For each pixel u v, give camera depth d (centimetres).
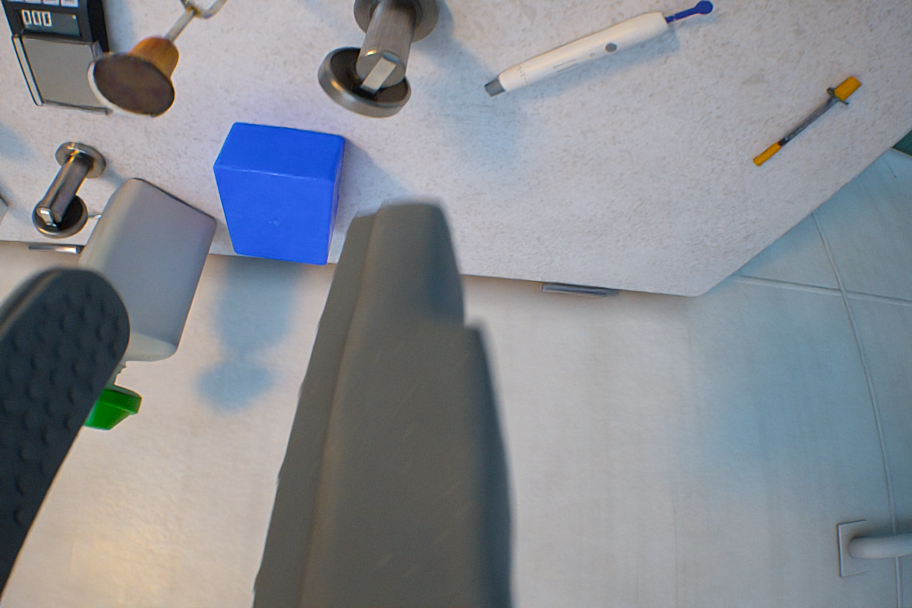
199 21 24.9
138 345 37.5
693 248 47.6
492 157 37.0
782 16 21.8
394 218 5.3
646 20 22.9
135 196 39.2
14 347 5.2
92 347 6.7
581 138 34.2
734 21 22.9
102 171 37.6
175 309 40.7
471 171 38.8
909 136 89.9
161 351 39.1
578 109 31.5
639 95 29.6
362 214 5.7
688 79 27.7
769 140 31.8
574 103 31.0
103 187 41.2
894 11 19.3
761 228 43.0
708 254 48.5
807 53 23.9
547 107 31.6
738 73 26.5
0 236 50.0
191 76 29.1
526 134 34.3
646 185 38.8
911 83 23.7
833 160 32.5
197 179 40.4
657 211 42.1
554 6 23.9
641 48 26.0
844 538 48.7
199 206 44.5
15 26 21.4
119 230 37.4
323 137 34.6
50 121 32.1
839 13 20.6
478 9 24.5
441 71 29.1
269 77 29.6
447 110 32.5
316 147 34.0
